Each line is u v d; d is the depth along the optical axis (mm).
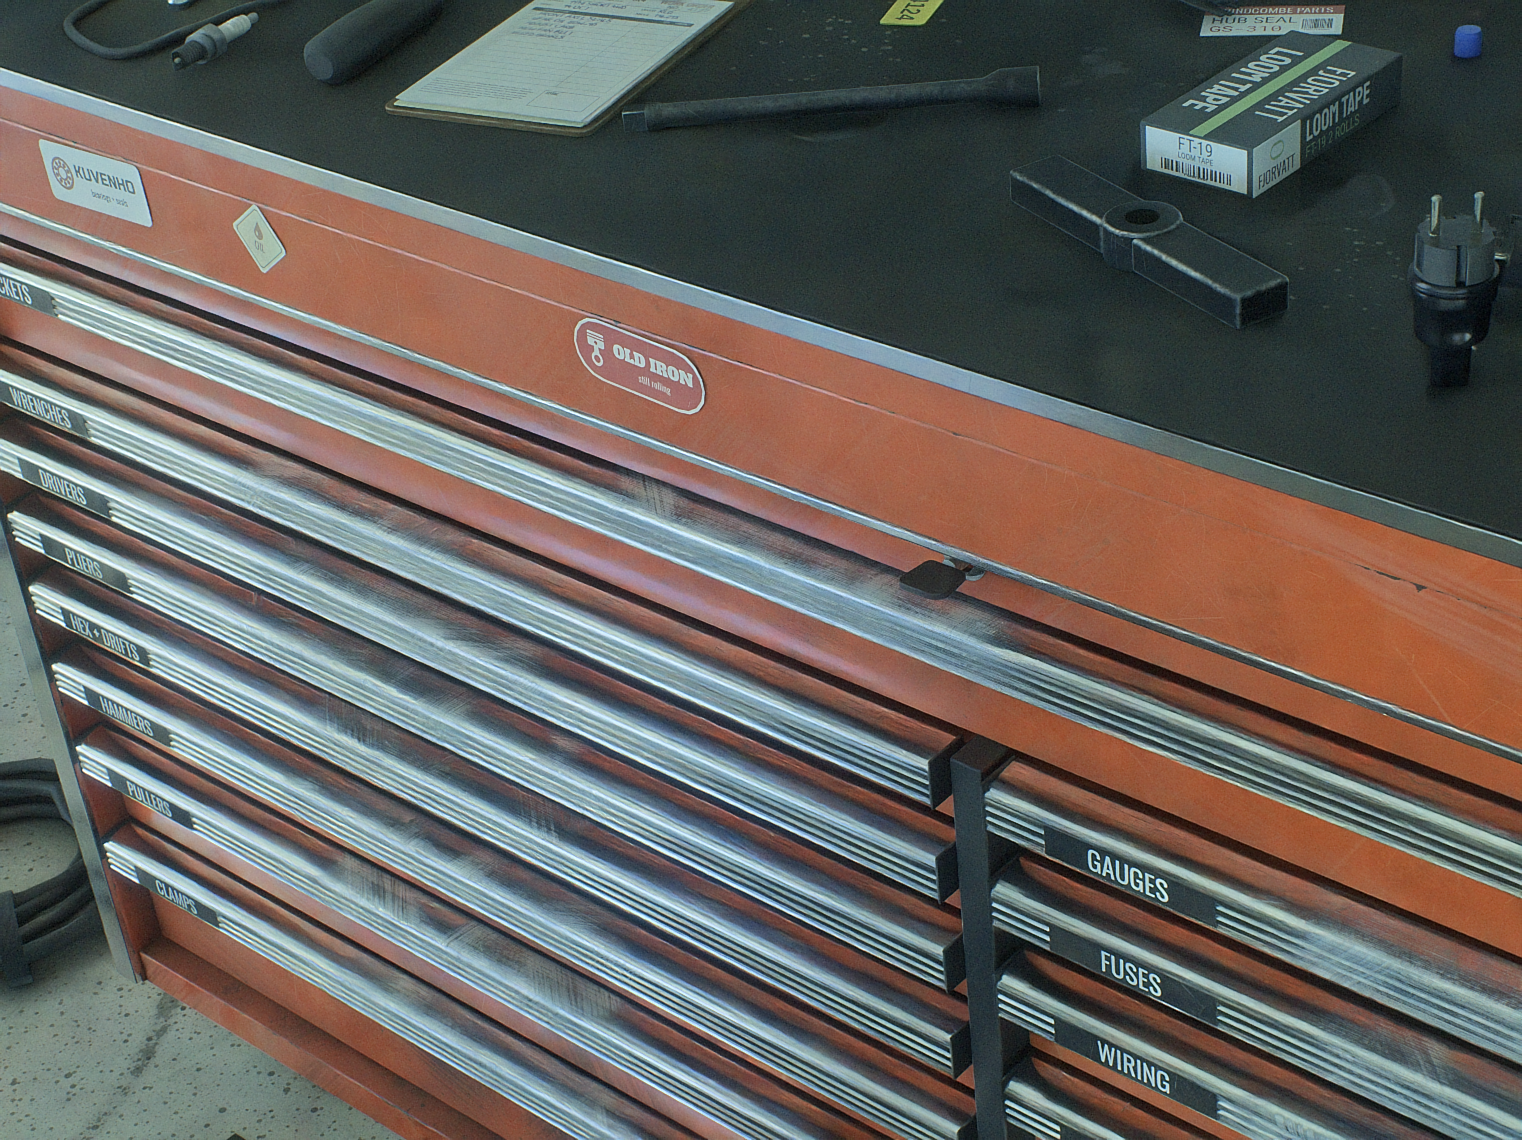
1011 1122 1632
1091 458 1308
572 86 1672
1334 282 1375
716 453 1500
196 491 2011
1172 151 1487
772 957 1722
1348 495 1212
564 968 1970
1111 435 1291
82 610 2151
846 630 1513
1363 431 1249
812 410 1429
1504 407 1255
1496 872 1275
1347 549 1228
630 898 1802
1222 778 1367
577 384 1556
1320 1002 1428
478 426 1691
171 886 2283
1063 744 1485
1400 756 1320
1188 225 1400
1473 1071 1376
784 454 1461
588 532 1690
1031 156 1539
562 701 1743
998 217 1476
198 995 2373
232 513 1969
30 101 1810
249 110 1709
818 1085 1756
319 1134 2455
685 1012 1825
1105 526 1324
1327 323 1339
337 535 1834
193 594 2019
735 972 1827
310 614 1983
